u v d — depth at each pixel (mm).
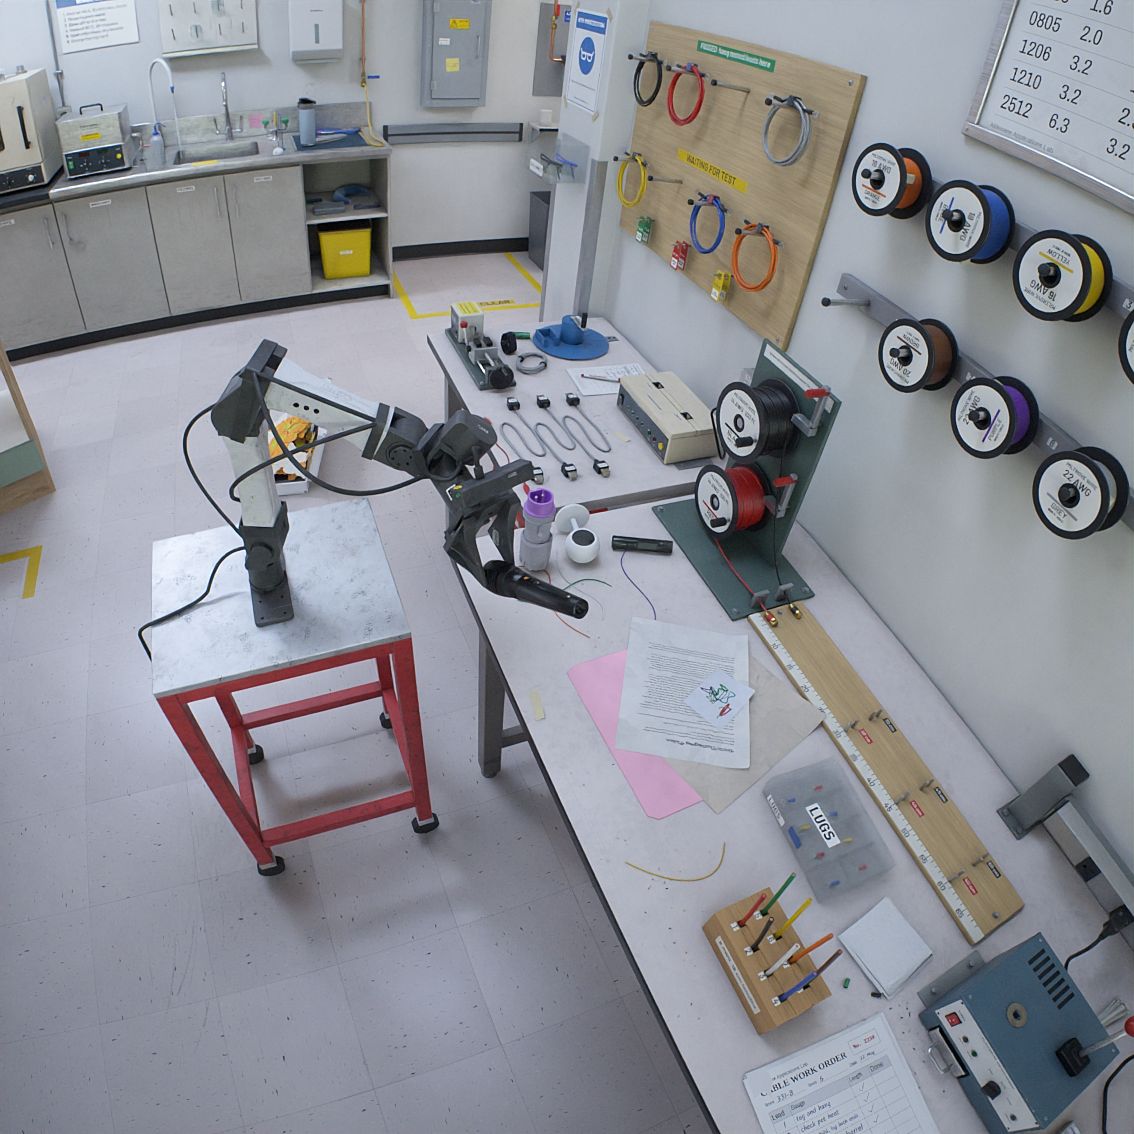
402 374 3295
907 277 1084
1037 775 1041
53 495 2456
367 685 1810
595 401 1763
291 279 3528
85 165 2705
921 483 1175
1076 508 803
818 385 1144
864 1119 710
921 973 852
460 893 1654
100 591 2156
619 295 2032
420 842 1735
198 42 2883
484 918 1617
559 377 1829
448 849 1732
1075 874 969
